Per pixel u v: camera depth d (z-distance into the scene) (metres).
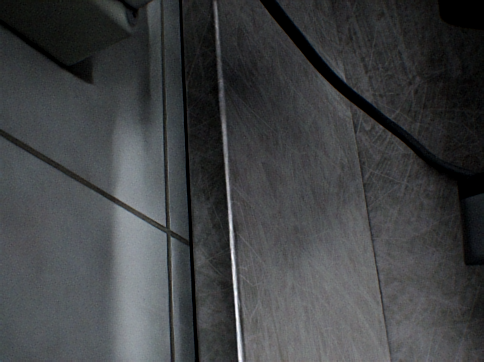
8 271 0.253
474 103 0.462
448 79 0.478
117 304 0.296
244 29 0.399
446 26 0.493
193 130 0.356
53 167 0.289
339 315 0.388
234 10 0.396
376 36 0.518
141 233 0.323
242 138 0.358
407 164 0.470
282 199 0.374
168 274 0.331
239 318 0.307
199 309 0.317
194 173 0.346
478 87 0.465
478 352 0.406
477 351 0.406
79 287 0.281
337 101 0.487
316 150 0.431
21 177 0.273
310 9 0.501
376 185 0.476
